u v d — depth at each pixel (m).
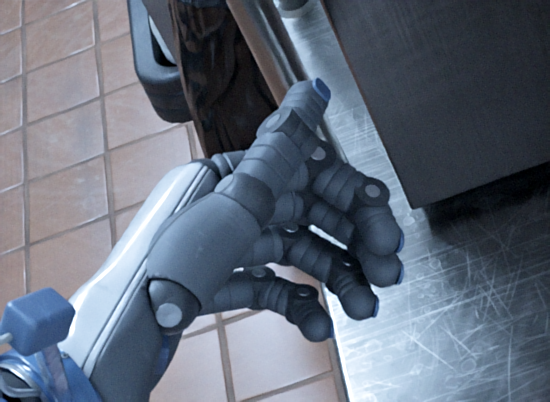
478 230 0.902
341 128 1.011
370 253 0.758
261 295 0.794
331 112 1.026
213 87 1.362
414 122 0.859
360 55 0.817
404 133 0.864
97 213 2.432
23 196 2.535
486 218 0.906
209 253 0.677
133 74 2.663
